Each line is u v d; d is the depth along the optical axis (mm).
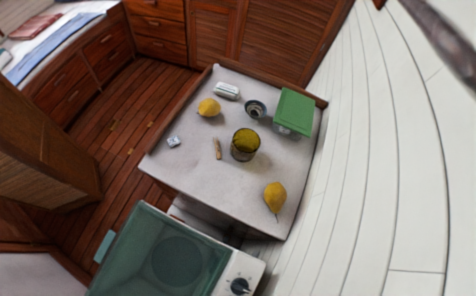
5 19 1103
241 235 855
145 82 1809
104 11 1257
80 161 1160
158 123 1620
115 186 1400
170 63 1922
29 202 917
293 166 555
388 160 220
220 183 529
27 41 1152
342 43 661
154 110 1672
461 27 98
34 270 749
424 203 133
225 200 512
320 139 571
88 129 1588
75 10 1321
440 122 134
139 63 1929
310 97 623
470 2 78
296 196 520
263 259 574
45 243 1080
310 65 1045
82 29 1159
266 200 479
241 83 673
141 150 1519
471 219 76
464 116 101
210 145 571
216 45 1402
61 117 1383
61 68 1169
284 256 439
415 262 116
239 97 646
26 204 903
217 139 567
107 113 1657
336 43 771
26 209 1278
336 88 578
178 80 1822
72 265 1091
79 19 1206
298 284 308
